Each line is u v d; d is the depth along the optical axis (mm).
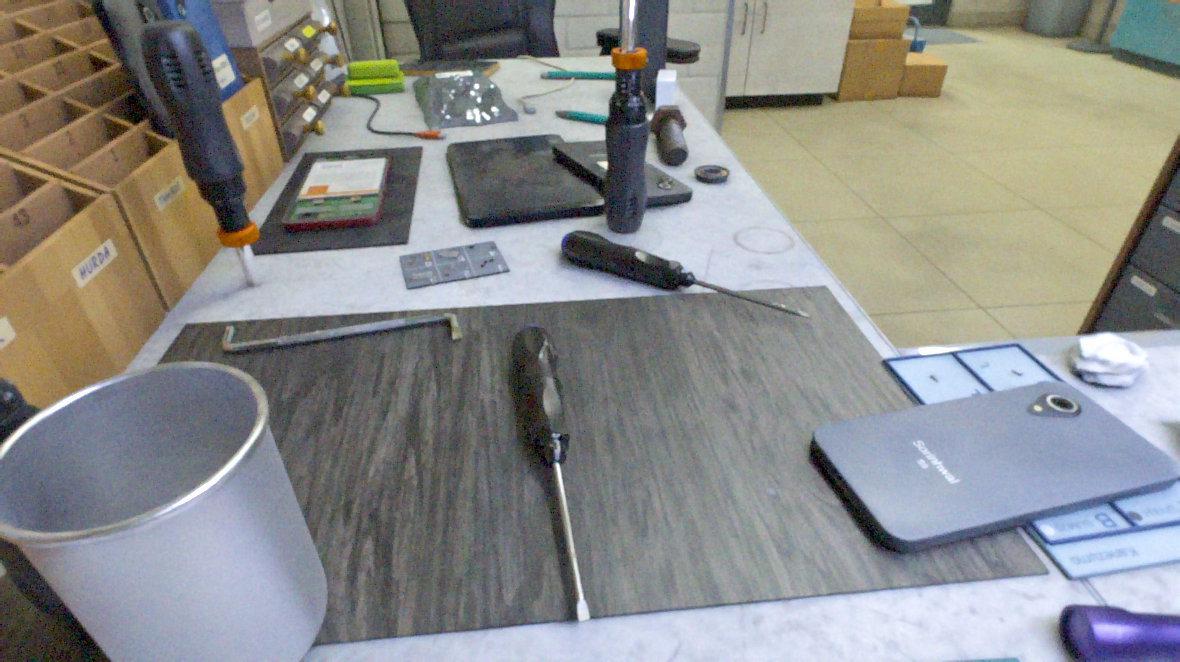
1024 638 251
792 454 329
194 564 187
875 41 3336
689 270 487
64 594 185
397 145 722
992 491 295
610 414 354
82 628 255
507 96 882
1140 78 3850
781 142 2976
